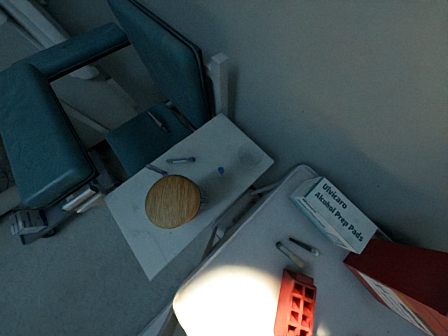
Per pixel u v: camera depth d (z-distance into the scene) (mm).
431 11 105
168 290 871
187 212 170
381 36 134
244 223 254
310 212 244
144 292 865
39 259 920
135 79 984
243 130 531
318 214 224
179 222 167
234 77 362
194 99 373
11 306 824
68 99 806
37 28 517
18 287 860
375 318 215
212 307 221
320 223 239
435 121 142
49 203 283
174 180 185
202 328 211
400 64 137
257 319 216
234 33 271
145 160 636
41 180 258
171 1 351
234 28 263
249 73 311
